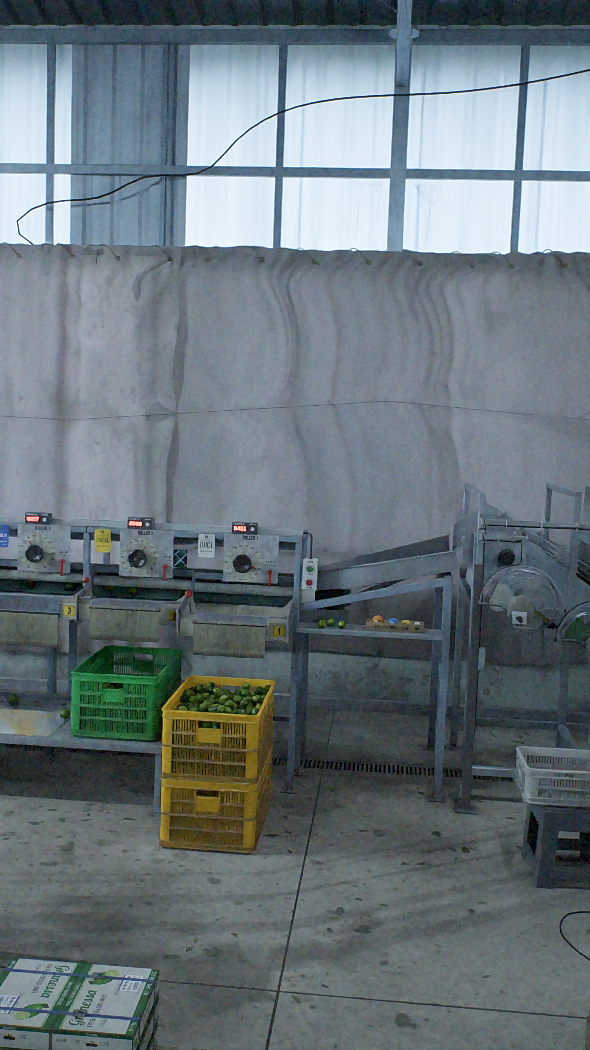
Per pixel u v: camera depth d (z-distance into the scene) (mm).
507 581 4585
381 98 6282
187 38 6269
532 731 6193
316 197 6379
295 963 3416
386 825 4637
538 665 6413
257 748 4234
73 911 3720
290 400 6335
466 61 6199
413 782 5217
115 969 2662
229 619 4669
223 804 4245
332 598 4928
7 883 3923
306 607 4940
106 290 6376
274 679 6585
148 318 6394
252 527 4895
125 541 4972
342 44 6220
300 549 4892
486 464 6264
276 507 6355
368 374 6251
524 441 6191
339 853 4313
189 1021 3063
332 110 6300
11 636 4928
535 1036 3051
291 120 6349
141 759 5418
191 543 5057
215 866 4142
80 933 3562
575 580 4778
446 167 6271
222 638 4640
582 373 6050
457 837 4529
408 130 6286
